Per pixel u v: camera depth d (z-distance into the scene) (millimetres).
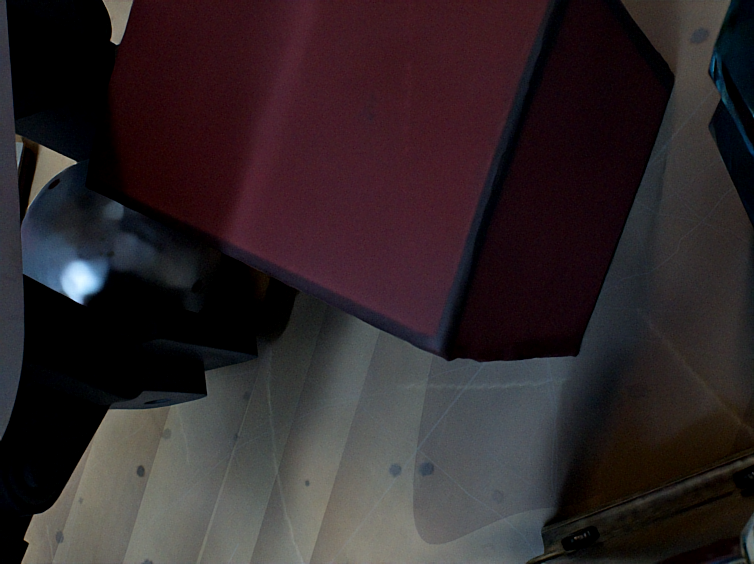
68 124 150
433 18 91
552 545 126
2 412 85
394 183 92
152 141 117
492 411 138
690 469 119
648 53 110
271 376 168
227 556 171
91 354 112
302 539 160
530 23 84
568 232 108
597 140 105
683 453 119
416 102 92
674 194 123
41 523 210
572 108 95
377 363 153
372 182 94
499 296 96
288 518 162
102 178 124
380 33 95
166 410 186
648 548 77
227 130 108
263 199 104
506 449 136
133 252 146
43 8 122
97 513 197
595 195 111
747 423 115
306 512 159
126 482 192
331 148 98
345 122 97
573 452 129
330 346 159
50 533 207
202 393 149
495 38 87
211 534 174
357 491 153
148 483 187
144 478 188
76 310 111
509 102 85
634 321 125
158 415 187
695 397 119
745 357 116
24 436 103
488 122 86
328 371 159
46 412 108
